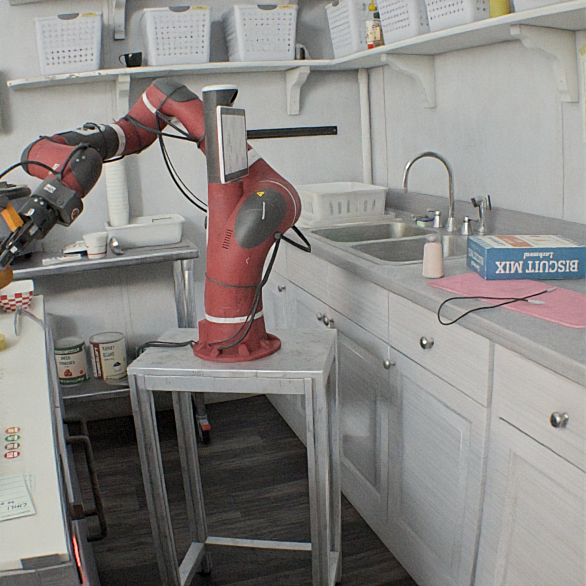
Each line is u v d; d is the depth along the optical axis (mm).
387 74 2897
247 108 3035
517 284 1550
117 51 2795
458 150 2435
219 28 2911
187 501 1852
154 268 3065
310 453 1451
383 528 2041
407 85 2737
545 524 1177
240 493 2420
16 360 1307
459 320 1395
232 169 1436
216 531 2172
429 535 1679
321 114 3150
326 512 1483
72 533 776
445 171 2550
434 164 2624
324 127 3152
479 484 1415
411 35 2133
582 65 1701
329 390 1699
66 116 2791
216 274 1477
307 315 2482
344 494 2370
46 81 2518
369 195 2676
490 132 2215
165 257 2600
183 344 1598
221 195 1457
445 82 2443
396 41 2247
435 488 1625
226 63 2707
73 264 2495
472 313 1351
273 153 3120
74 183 1278
